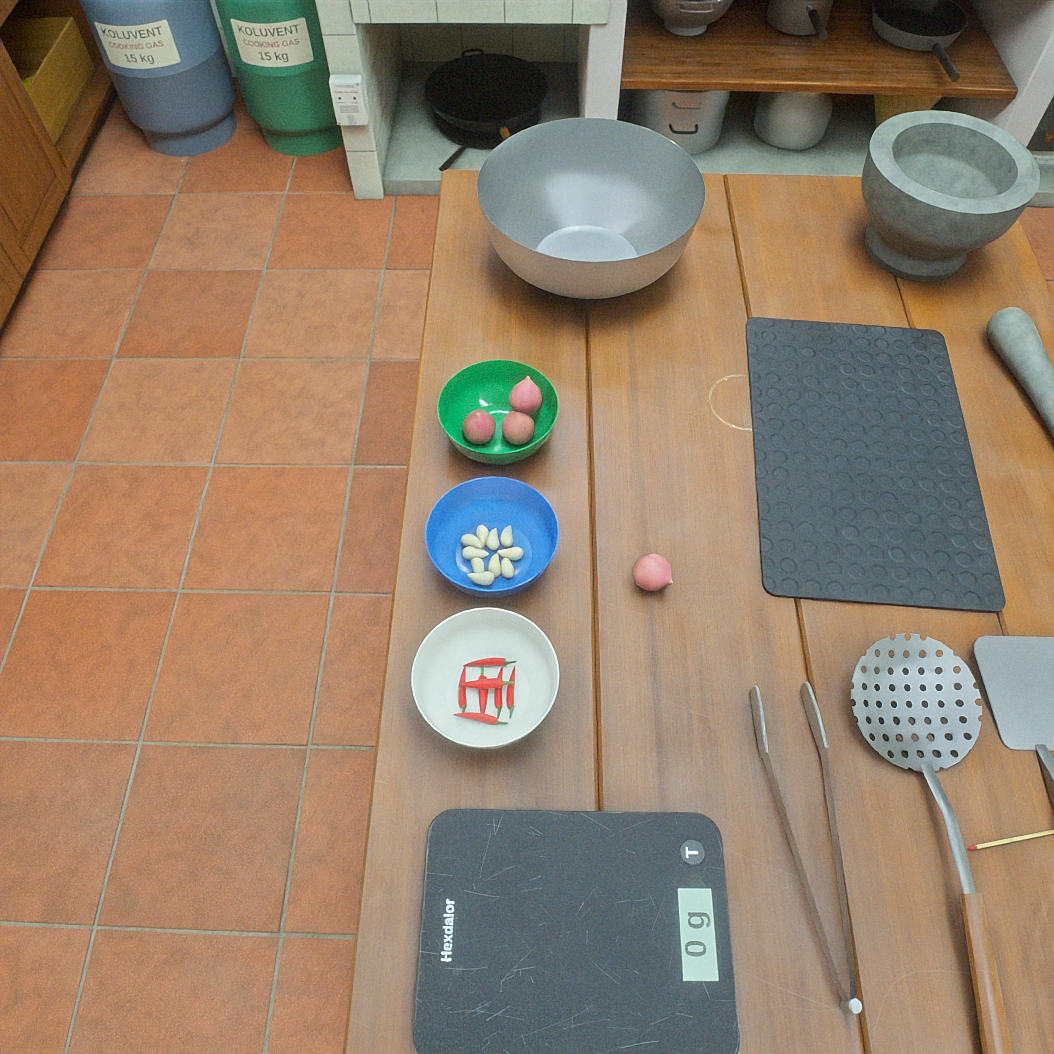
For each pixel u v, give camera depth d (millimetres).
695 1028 556
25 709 1521
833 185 1050
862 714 670
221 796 1440
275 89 2180
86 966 1302
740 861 630
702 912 594
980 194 931
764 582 749
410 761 670
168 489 1776
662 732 682
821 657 716
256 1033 1252
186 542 1707
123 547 1701
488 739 664
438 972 575
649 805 652
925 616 736
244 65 2152
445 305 937
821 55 2050
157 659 1573
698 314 930
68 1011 1264
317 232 2203
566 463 823
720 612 739
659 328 918
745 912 611
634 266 830
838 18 2145
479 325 921
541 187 977
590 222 992
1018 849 632
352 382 1929
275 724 1507
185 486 1779
